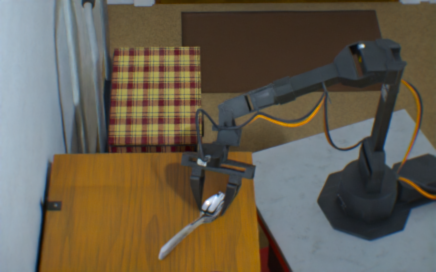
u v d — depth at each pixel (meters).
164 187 2.263
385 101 2.188
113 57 2.650
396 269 2.289
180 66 2.616
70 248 2.142
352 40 3.719
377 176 2.290
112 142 2.426
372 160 2.279
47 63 2.377
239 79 3.568
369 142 2.302
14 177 1.903
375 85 3.552
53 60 2.486
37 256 2.186
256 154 2.533
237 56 3.652
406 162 2.444
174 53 2.651
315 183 2.467
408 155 2.370
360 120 3.437
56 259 2.122
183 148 2.448
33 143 2.145
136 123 2.471
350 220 2.375
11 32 1.887
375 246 2.334
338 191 2.390
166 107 2.511
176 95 2.541
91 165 2.307
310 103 3.492
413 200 2.418
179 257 2.128
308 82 2.135
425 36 3.745
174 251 2.139
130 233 2.171
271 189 2.452
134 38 3.724
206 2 3.852
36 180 2.183
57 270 2.102
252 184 2.271
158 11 3.834
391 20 3.808
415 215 2.399
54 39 2.509
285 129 3.404
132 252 2.136
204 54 3.659
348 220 2.375
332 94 3.525
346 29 3.762
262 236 3.086
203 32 3.744
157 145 2.434
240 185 2.198
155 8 3.846
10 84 1.870
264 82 3.558
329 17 3.810
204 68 3.606
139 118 2.483
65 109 2.724
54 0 2.517
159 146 2.442
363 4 3.873
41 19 2.285
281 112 3.461
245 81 3.561
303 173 2.489
